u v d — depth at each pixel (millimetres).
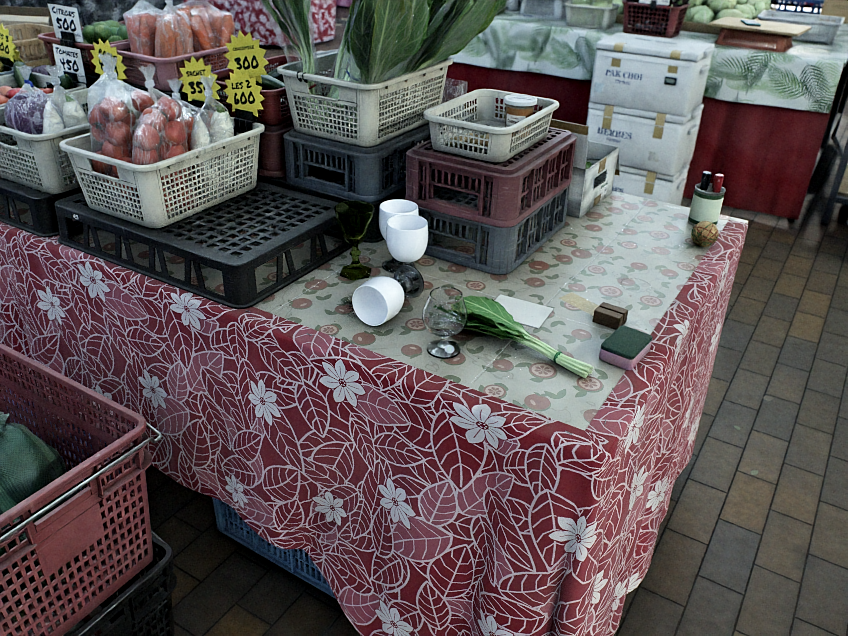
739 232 1898
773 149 4068
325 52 2307
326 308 1513
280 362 1452
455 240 1815
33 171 1736
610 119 3963
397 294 1435
